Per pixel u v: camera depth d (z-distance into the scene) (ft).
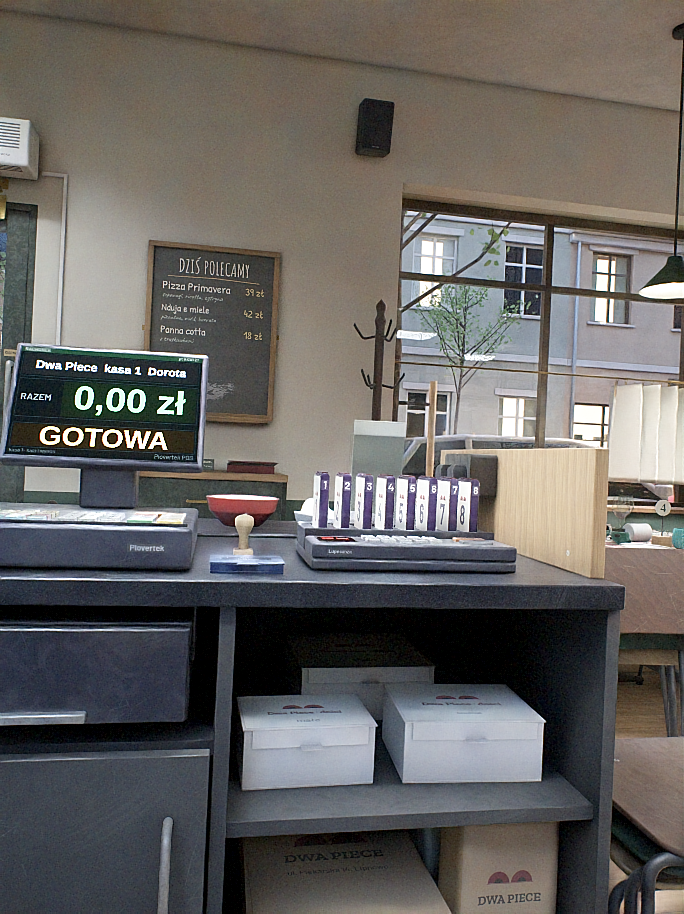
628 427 12.308
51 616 2.576
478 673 4.191
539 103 11.935
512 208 12.445
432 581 2.744
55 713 2.422
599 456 3.004
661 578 4.839
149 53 10.780
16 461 3.218
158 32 10.787
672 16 9.849
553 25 10.172
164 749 2.592
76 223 10.595
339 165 11.317
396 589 2.675
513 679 3.713
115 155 10.694
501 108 11.812
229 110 11.000
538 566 3.297
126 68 10.719
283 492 9.760
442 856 3.299
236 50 11.017
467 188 11.708
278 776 2.920
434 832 3.629
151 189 10.791
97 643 2.467
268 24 10.459
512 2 9.709
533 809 2.856
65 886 2.435
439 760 3.042
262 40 10.870
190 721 2.791
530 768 3.095
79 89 10.598
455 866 3.129
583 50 10.745
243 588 2.571
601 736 2.872
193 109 10.901
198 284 10.886
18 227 10.466
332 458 11.310
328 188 11.286
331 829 2.706
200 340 10.893
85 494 3.346
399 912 3.056
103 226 10.665
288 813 2.723
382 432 4.489
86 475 3.347
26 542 2.575
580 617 3.076
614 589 2.839
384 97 11.448
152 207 10.794
